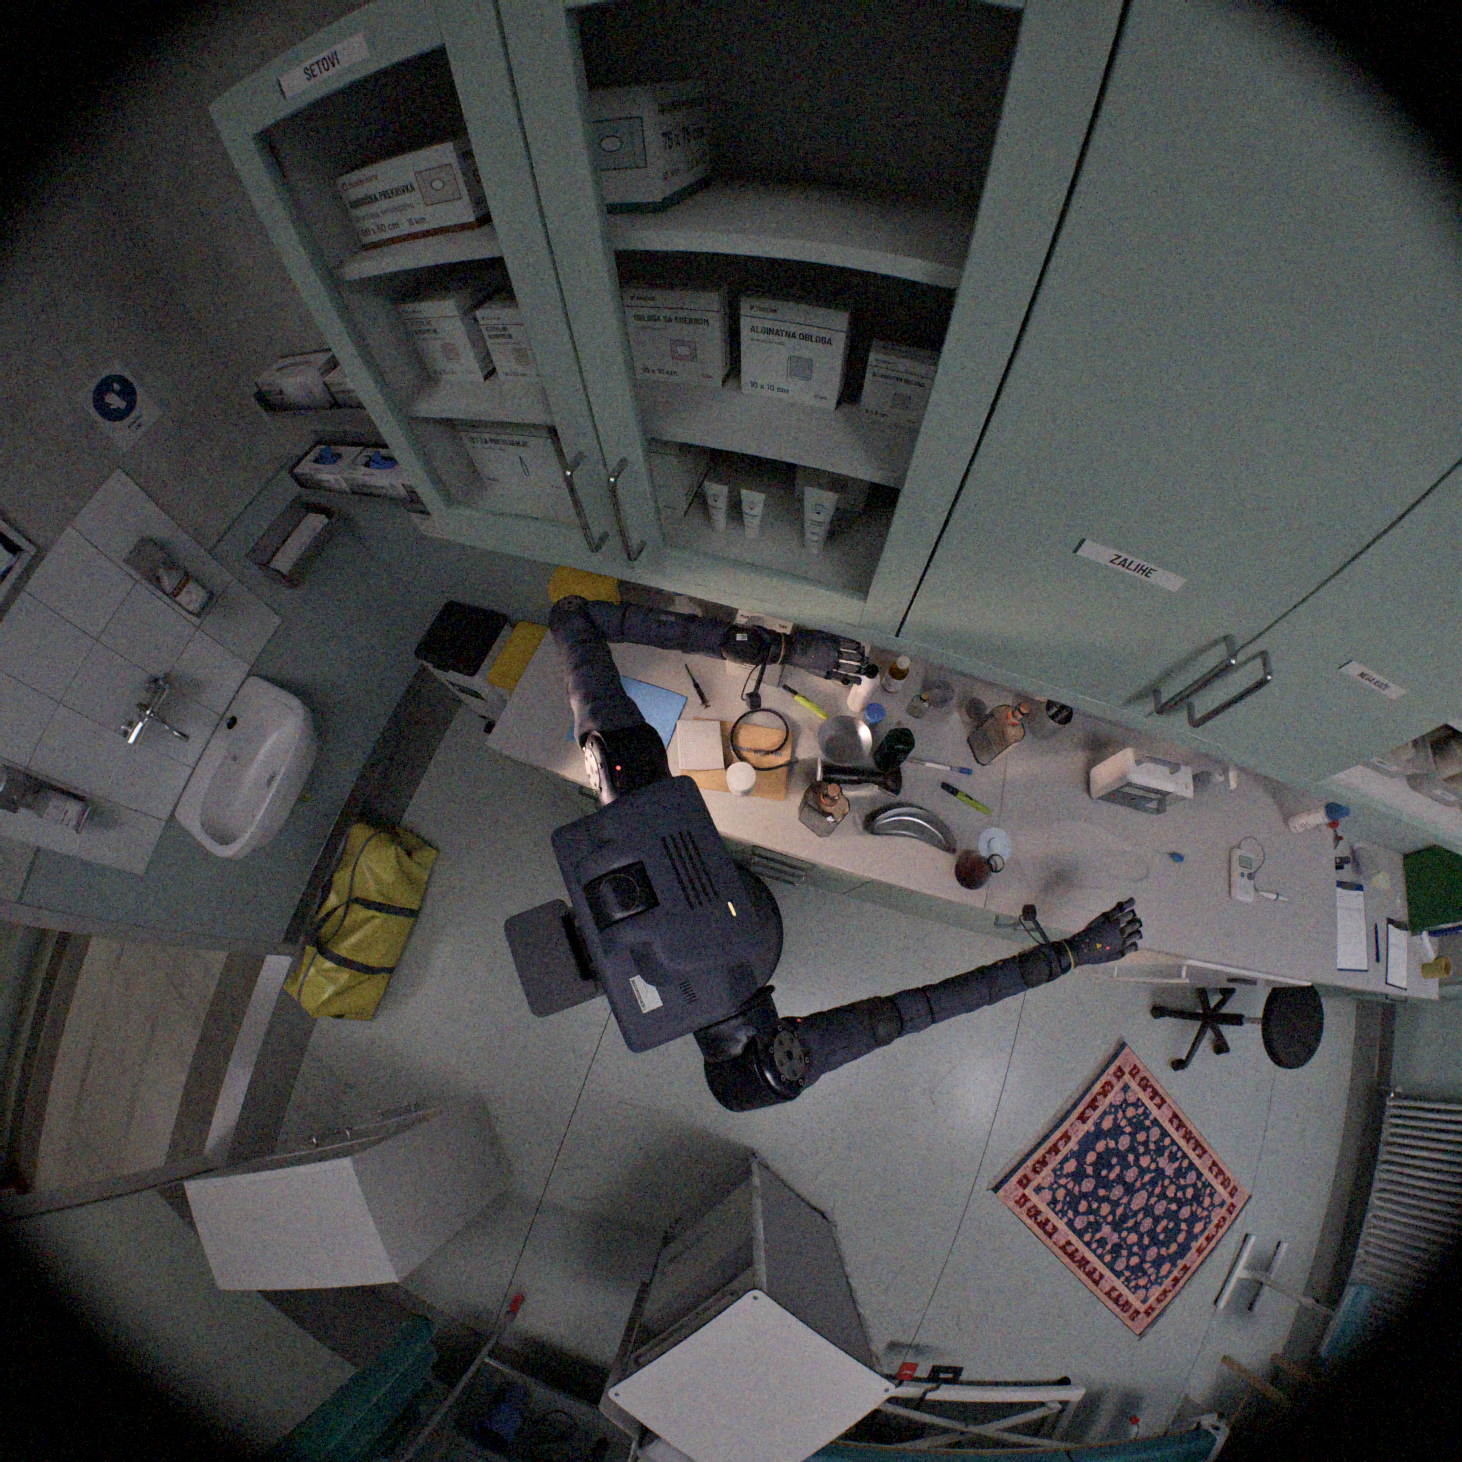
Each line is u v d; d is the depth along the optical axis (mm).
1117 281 237
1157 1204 1208
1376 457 220
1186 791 936
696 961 364
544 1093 1544
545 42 185
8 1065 1036
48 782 722
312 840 1771
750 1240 911
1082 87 146
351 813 1972
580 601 883
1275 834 1010
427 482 696
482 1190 1199
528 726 1194
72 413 587
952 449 414
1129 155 167
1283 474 281
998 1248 1231
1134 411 311
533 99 223
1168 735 643
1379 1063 1236
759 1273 753
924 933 1784
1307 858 971
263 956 1700
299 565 1338
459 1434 668
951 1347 1052
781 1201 1199
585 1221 1333
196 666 1145
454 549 1516
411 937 1781
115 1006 1485
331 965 1439
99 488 720
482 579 1642
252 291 707
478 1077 1557
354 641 1789
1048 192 209
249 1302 729
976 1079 1536
